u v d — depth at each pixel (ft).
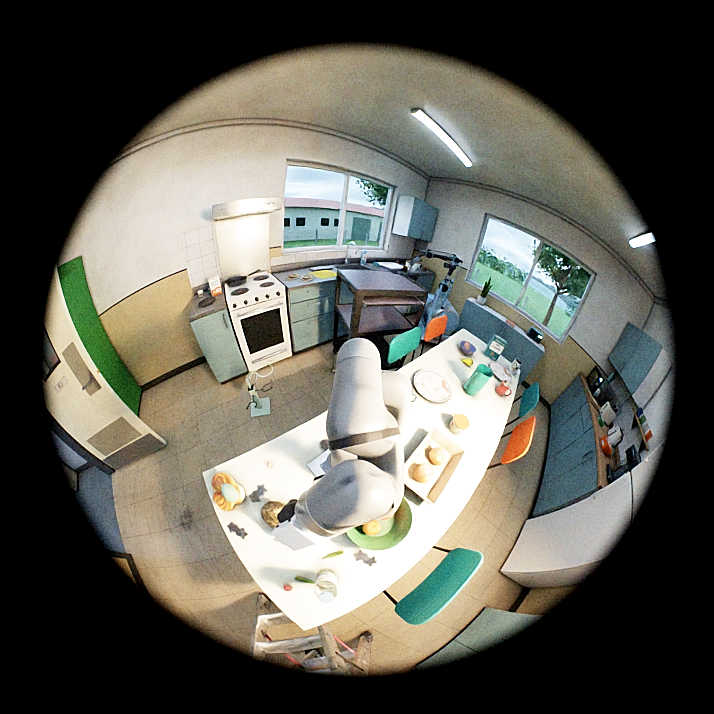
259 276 5.452
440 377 3.500
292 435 2.293
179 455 3.075
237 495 1.332
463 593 1.215
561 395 5.387
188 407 4.310
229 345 4.625
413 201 6.383
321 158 3.788
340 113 1.832
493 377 3.814
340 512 0.456
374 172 5.229
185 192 1.971
